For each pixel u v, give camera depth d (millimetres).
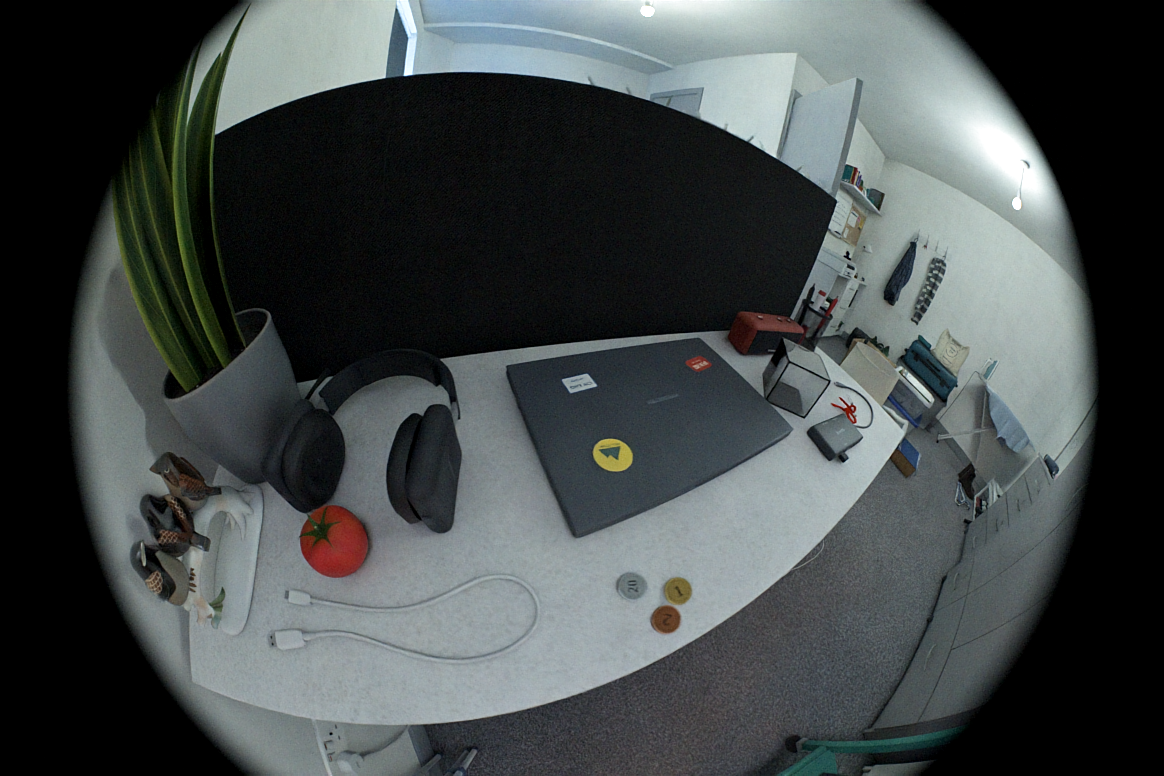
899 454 1336
